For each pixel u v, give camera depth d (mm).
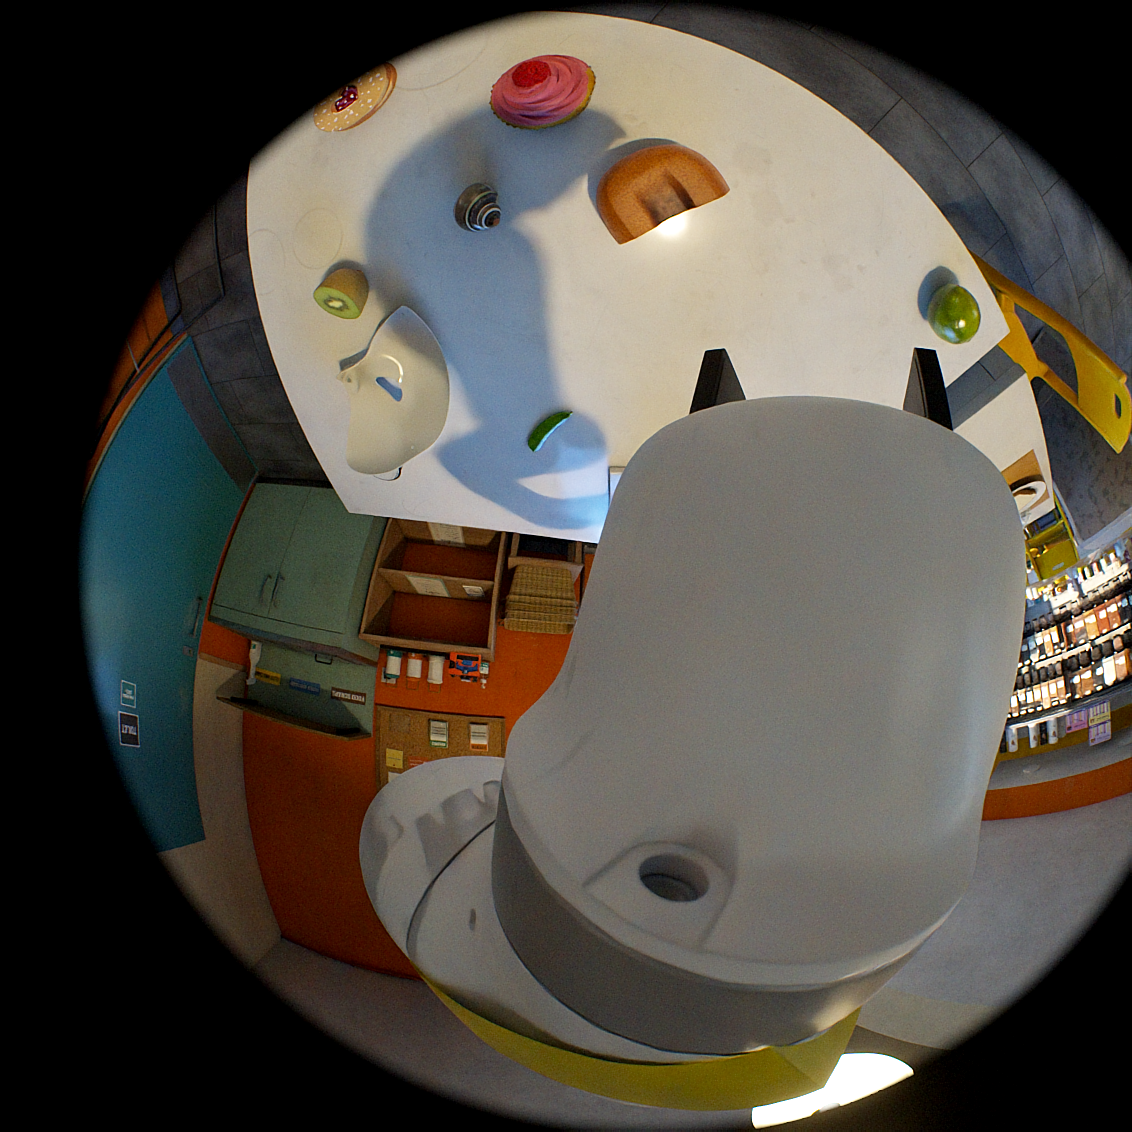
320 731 933
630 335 262
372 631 1304
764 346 271
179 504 410
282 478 1129
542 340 257
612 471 433
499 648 1774
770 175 116
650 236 174
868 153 72
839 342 255
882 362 268
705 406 56
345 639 1069
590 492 489
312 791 936
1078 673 1315
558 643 1929
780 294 217
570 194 135
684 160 96
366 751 1211
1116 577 1088
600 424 366
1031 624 2188
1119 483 316
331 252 105
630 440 394
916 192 87
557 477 450
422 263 157
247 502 933
